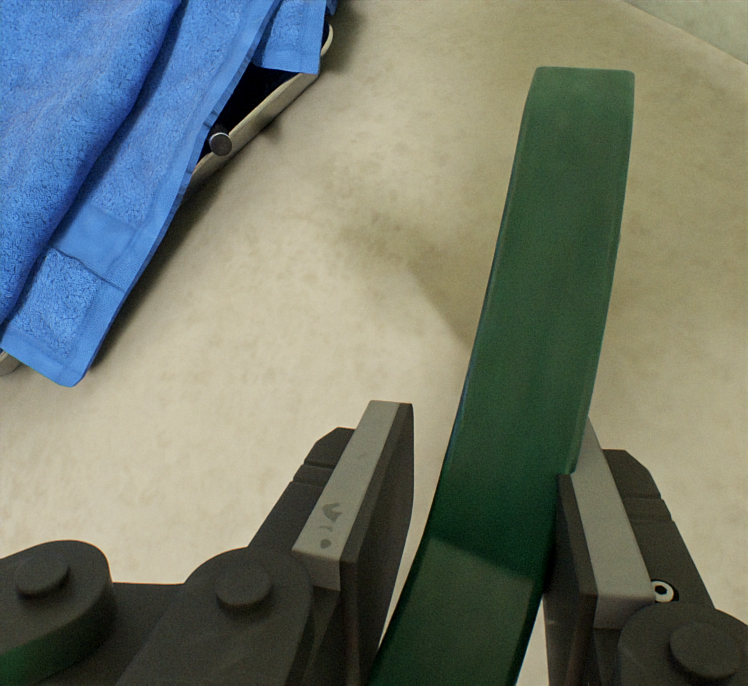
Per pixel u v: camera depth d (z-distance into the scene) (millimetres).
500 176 168
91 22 202
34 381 181
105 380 170
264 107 205
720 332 113
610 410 113
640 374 115
